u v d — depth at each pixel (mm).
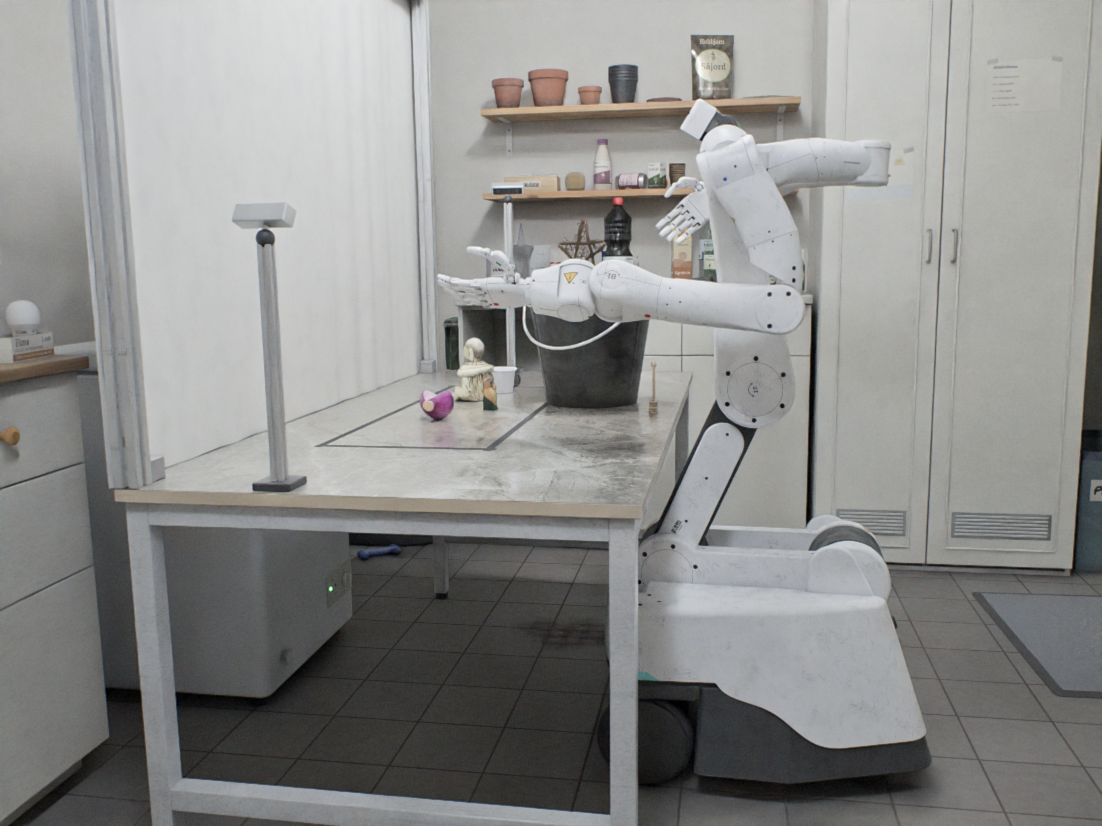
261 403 1964
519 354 3965
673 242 3689
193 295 1718
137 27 1547
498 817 1478
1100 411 3647
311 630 2544
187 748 2155
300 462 1666
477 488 1461
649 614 1889
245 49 1880
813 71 3572
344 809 1520
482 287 1851
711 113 1922
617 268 1802
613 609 1392
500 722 2254
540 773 2029
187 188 1694
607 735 1962
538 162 3852
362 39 2466
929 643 2671
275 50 2008
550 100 3648
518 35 3790
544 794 1950
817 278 3305
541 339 2230
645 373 2843
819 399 3229
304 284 2159
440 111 3886
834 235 3142
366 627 2846
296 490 1465
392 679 2492
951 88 3018
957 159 3047
